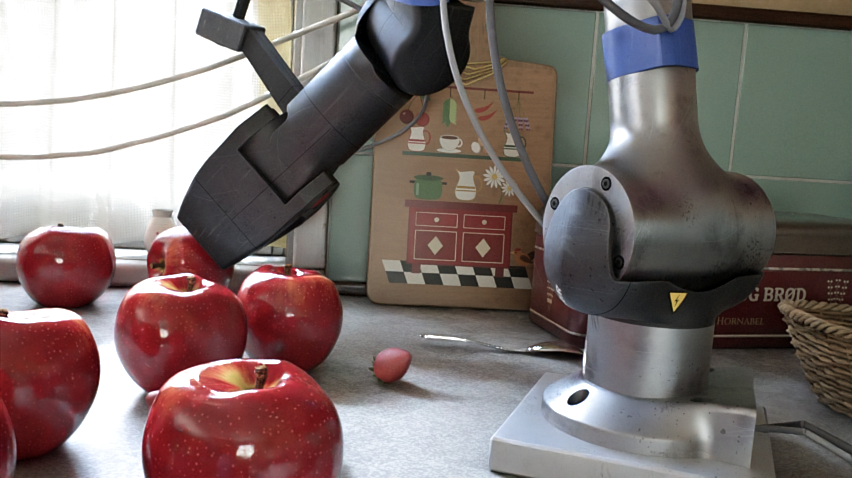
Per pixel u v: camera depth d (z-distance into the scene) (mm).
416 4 586
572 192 413
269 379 335
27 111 840
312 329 537
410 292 792
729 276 436
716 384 439
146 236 808
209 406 305
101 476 382
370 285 789
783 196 859
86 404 400
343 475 400
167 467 304
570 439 416
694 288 437
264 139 656
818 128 852
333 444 318
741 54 836
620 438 404
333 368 576
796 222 710
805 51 840
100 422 449
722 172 434
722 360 666
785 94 844
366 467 411
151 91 841
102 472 387
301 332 535
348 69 629
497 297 800
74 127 839
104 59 830
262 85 845
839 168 860
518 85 793
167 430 306
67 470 386
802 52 840
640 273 396
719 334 698
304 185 657
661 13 399
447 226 793
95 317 677
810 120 850
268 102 849
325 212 816
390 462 419
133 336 470
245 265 825
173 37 812
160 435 307
